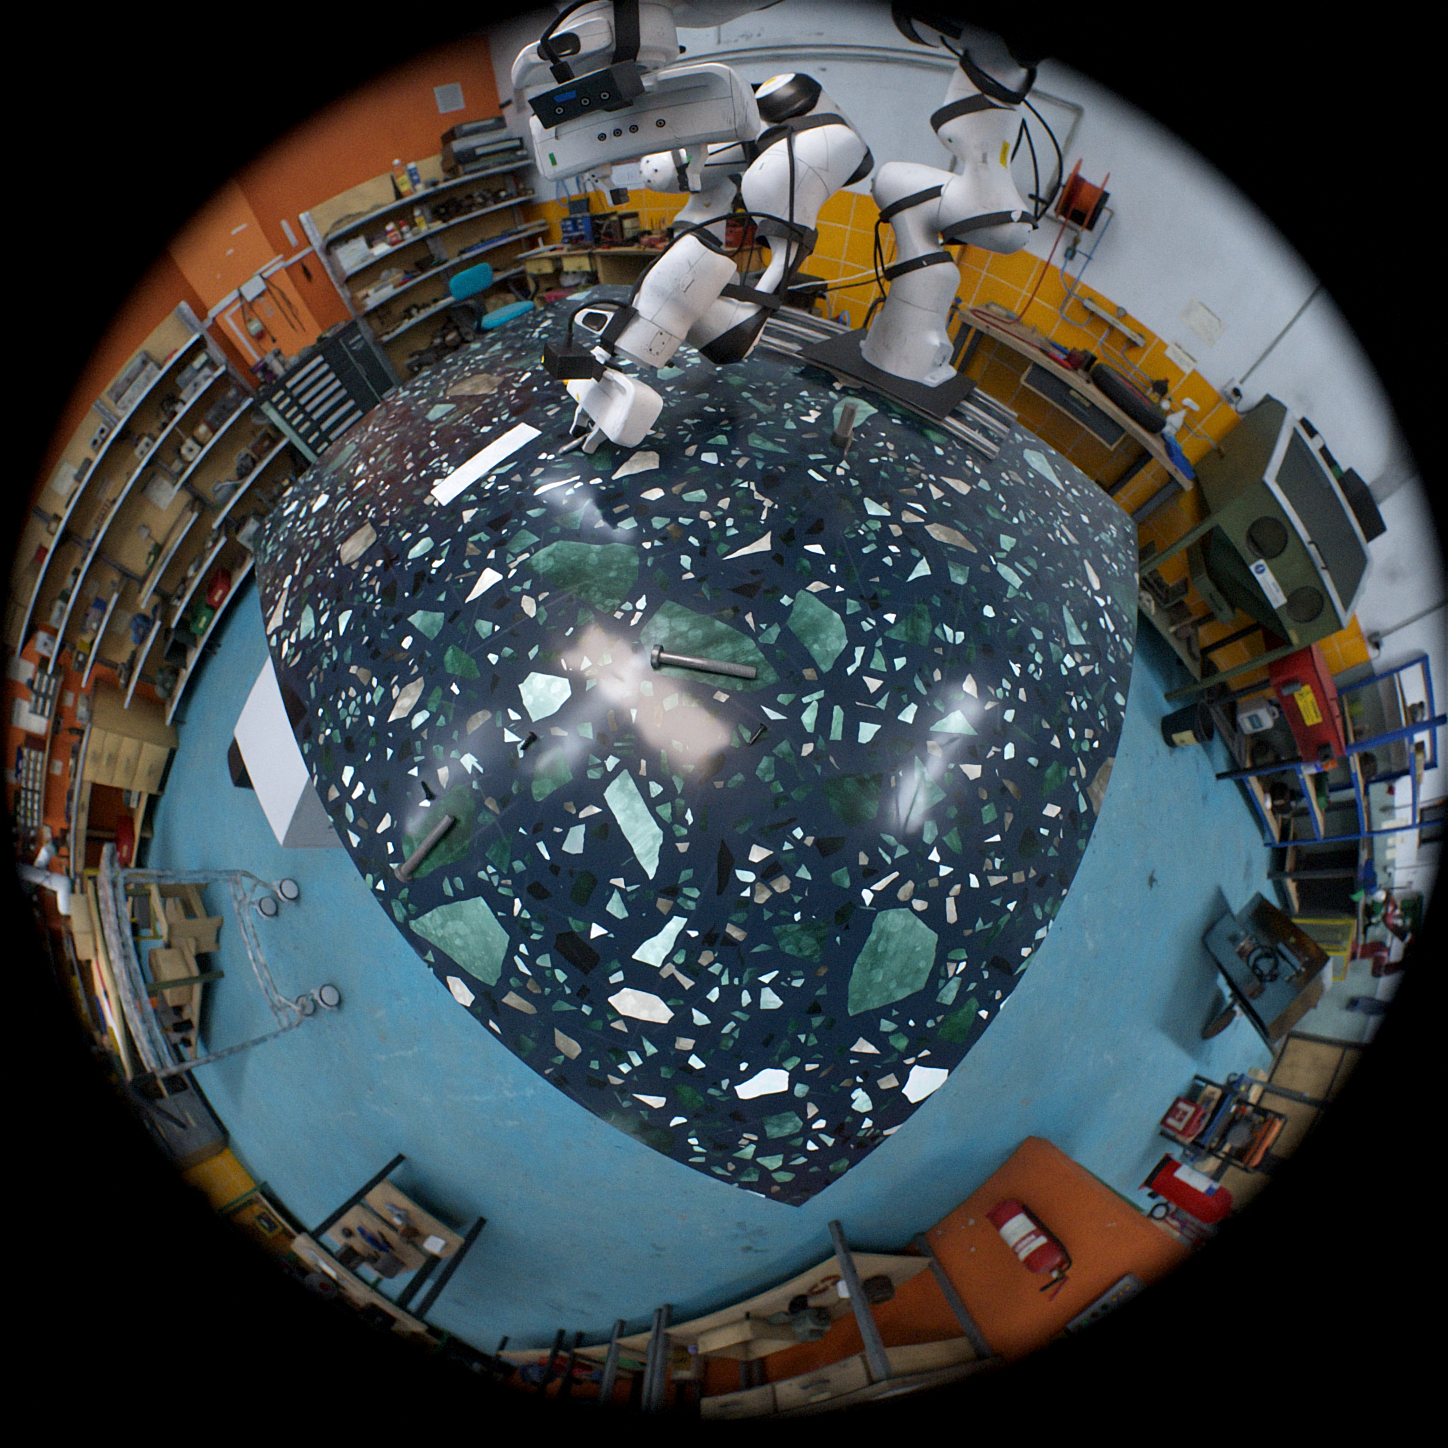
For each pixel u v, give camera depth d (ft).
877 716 1.113
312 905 3.030
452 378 1.799
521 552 1.267
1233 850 3.320
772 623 1.192
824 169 0.518
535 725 1.082
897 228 0.843
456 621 1.182
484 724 1.078
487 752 1.053
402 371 5.462
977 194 0.469
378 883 0.903
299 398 2.993
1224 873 3.205
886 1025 0.839
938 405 1.537
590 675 1.131
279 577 1.284
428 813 0.988
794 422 1.516
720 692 1.124
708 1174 0.650
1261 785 3.255
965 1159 2.214
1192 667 3.524
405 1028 2.702
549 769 1.046
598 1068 0.782
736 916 0.945
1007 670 1.172
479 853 0.964
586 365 1.013
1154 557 3.110
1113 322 1.843
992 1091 2.604
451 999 2.933
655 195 3.290
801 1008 0.863
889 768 1.068
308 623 1.186
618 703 1.108
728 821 1.020
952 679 1.155
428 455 1.493
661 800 1.032
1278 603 1.616
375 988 2.820
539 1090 2.659
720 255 0.779
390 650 1.147
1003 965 0.879
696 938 0.924
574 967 0.882
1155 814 3.650
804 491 1.369
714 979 0.889
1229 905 2.973
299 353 2.590
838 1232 1.731
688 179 0.409
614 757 1.062
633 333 0.985
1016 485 1.490
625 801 1.028
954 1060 0.781
